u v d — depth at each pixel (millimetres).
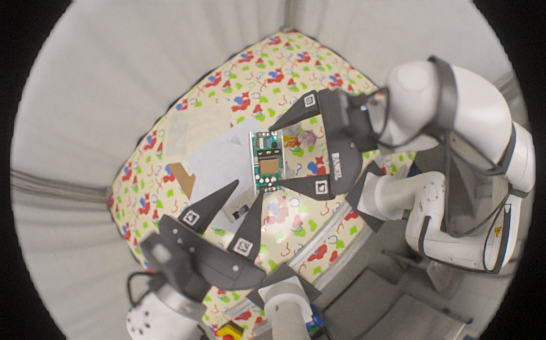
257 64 605
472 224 554
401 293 637
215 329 429
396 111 126
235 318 443
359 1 310
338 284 1202
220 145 539
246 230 218
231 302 455
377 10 291
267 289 430
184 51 427
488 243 56
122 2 101
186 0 248
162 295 113
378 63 503
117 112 362
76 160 284
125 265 398
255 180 347
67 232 201
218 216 506
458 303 322
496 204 63
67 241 184
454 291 448
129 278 84
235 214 507
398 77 108
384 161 509
